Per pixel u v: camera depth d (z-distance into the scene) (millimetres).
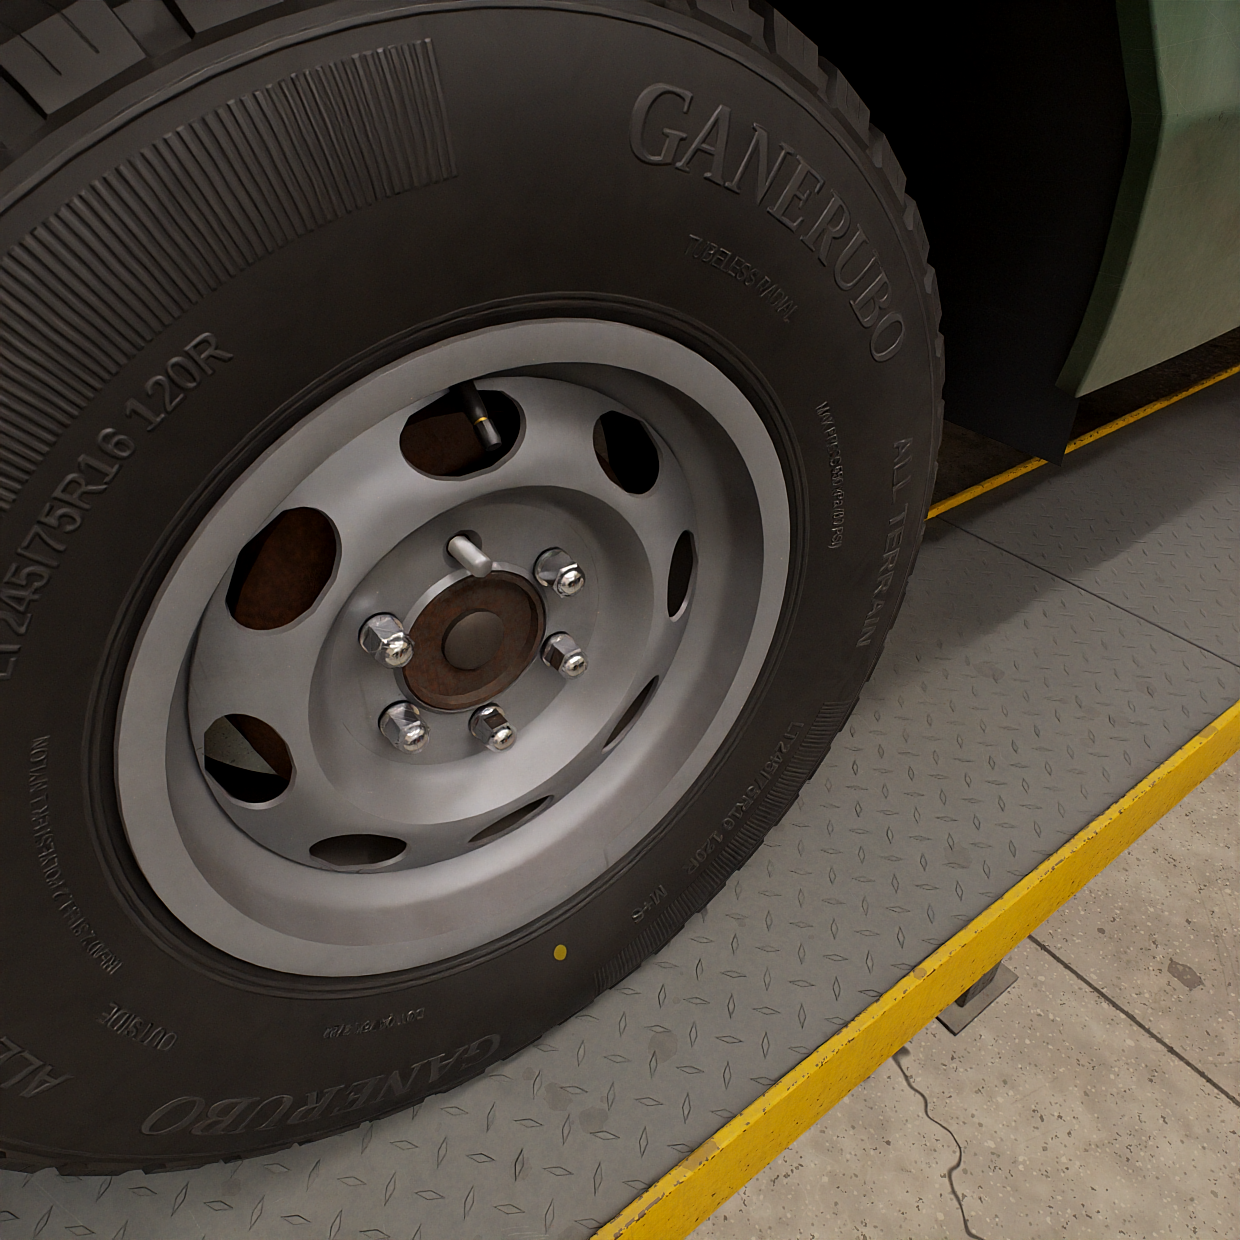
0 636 328
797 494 604
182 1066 493
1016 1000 1064
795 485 598
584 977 698
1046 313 680
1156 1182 906
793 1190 904
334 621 475
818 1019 756
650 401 546
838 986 780
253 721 528
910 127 679
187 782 484
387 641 510
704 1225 880
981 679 1104
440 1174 664
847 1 637
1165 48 495
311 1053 559
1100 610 1215
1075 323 665
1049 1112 962
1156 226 586
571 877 674
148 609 381
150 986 463
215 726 1456
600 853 683
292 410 370
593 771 707
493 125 341
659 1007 766
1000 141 627
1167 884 1193
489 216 361
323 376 368
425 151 331
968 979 874
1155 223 583
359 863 609
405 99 319
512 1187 656
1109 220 602
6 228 273
